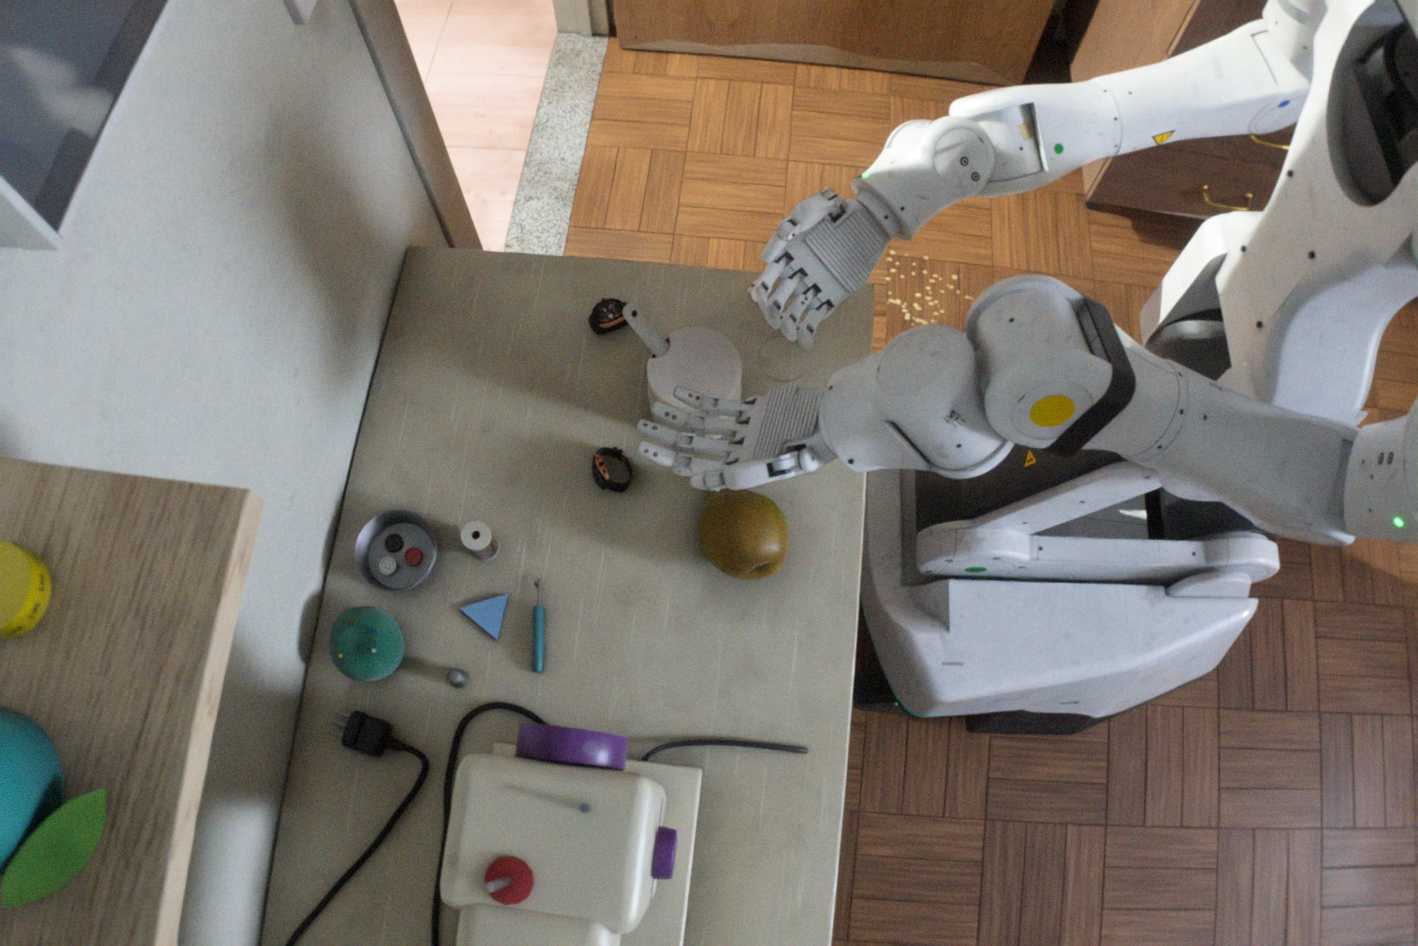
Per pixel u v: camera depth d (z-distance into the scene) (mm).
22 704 369
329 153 802
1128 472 981
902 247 1882
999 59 1954
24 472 408
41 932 335
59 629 381
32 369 463
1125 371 599
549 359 969
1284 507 673
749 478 705
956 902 1453
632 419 944
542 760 624
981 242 1886
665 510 911
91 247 501
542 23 2113
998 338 626
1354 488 618
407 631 872
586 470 926
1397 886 1421
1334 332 690
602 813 561
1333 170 587
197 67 579
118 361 542
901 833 1495
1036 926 1434
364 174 885
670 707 846
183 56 560
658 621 874
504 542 902
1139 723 1547
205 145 606
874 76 2044
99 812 350
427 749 834
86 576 390
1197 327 885
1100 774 1519
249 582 743
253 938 765
